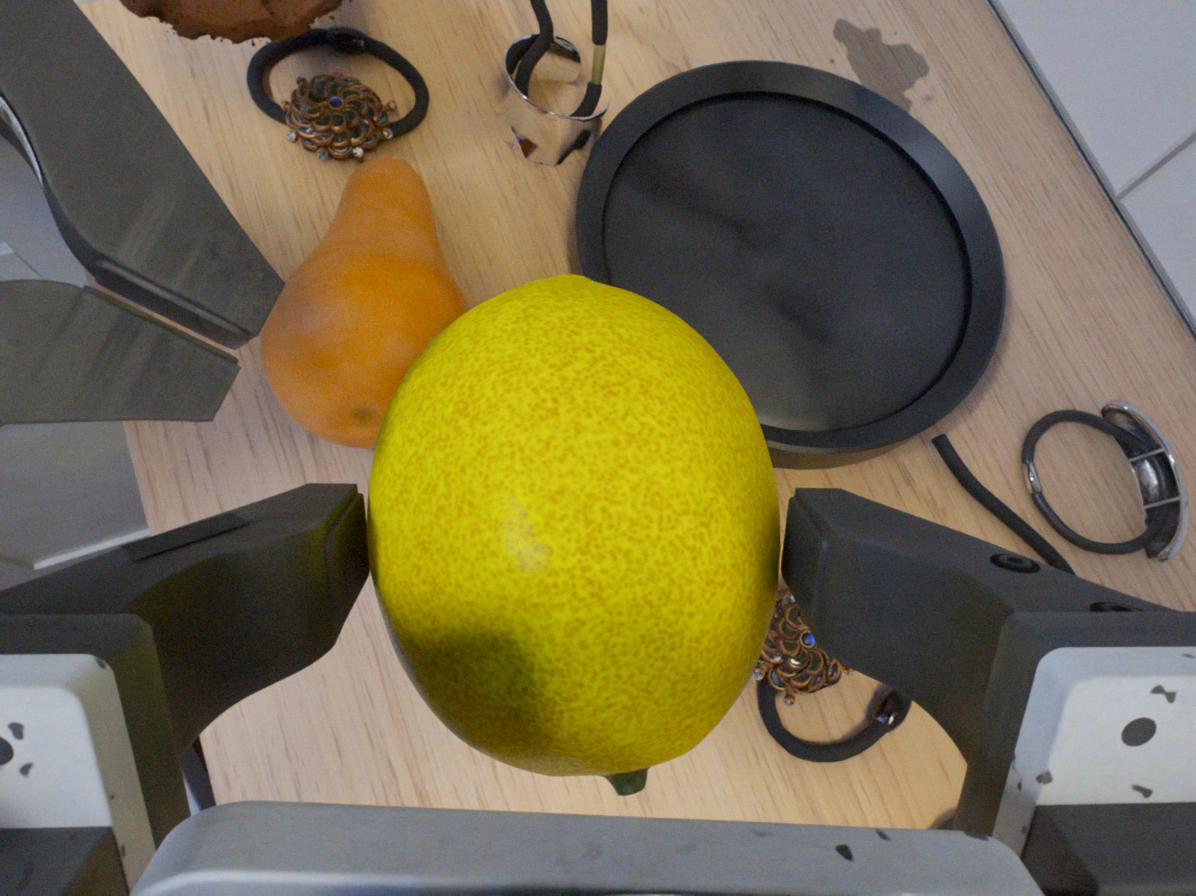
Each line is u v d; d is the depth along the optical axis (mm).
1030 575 99
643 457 111
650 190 305
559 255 308
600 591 106
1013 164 362
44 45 85
